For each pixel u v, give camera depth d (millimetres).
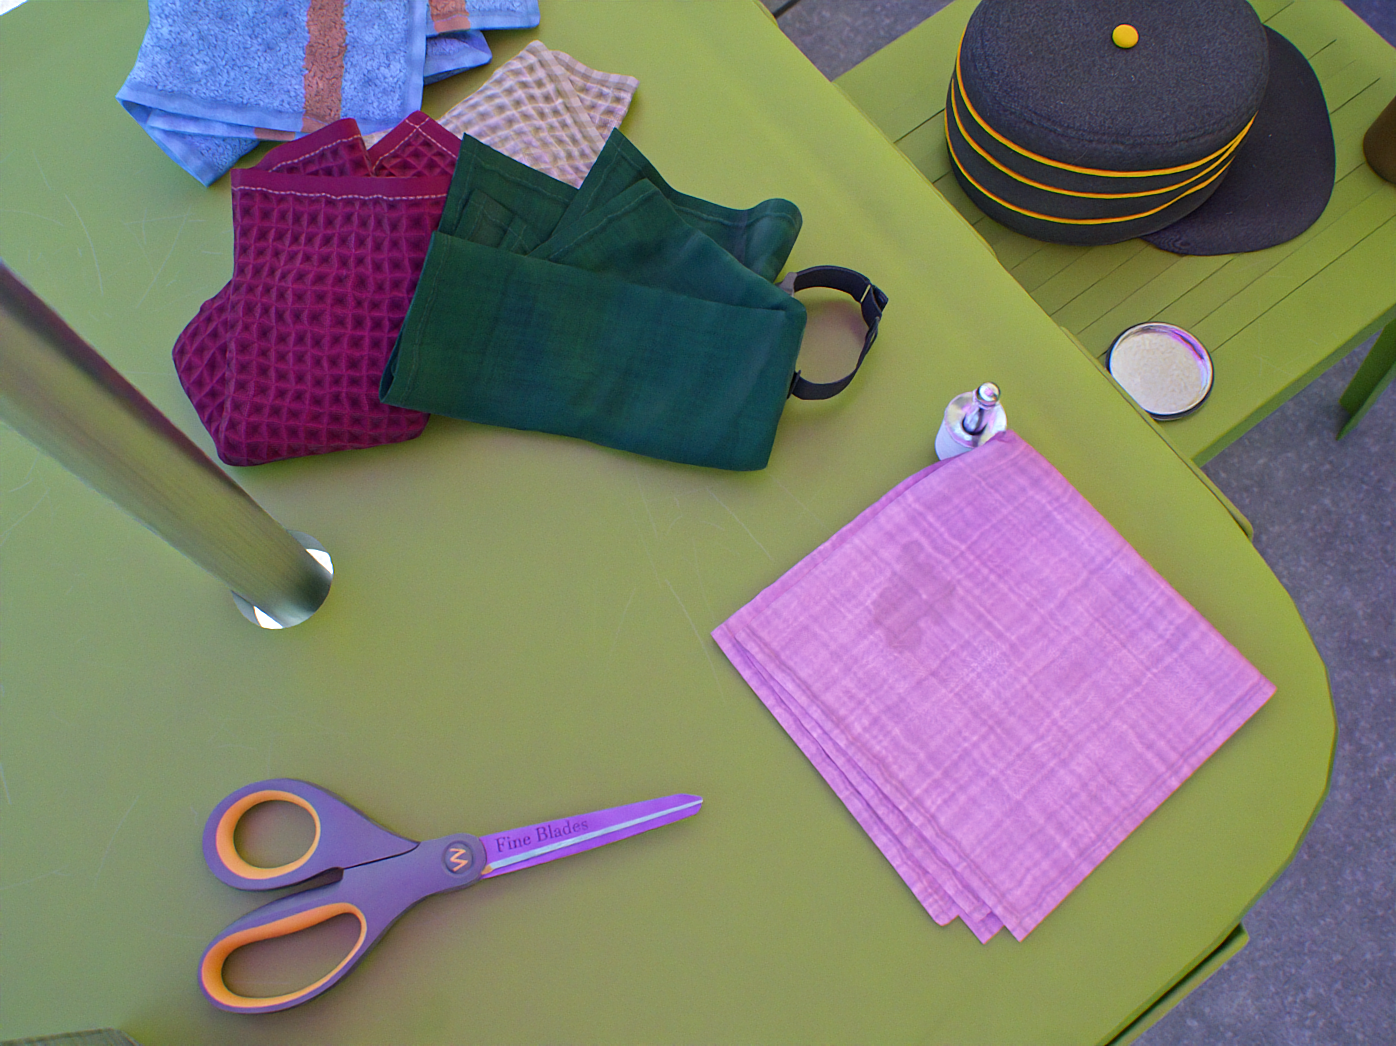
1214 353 849
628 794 501
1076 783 493
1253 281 864
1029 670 507
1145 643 508
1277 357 846
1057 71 788
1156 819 493
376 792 504
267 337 527
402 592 530
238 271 532
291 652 524
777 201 550
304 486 547
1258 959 1138
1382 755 1192
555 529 537
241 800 494
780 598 519
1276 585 521
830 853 492
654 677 516
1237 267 869
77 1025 480
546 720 511
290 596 517
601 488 543
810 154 594
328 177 518
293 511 544
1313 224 877
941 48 933
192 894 494
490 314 533
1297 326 853
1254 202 856
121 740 514
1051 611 515
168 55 559
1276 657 511
